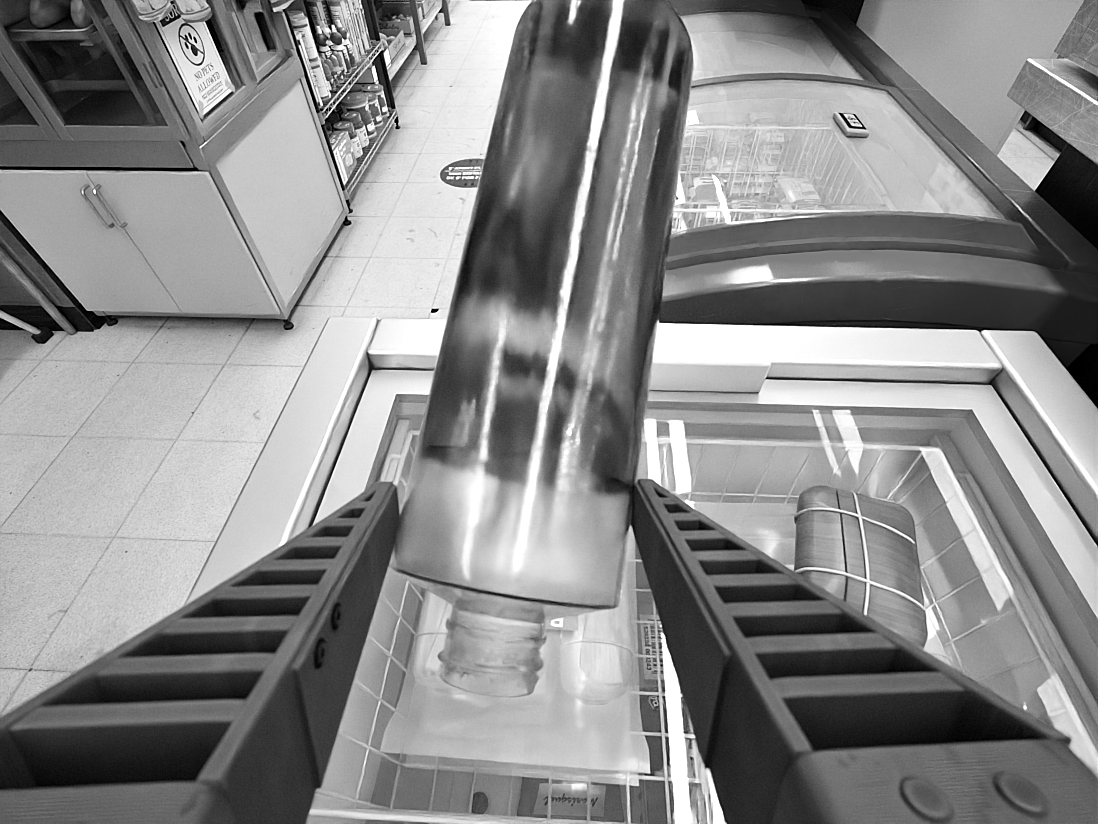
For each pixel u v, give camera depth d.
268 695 0.068
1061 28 1.330
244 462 1.459
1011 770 0.059
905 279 0.556
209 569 0.355
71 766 0.065
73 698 0.069
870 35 1.361
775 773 0.065
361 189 2.445
